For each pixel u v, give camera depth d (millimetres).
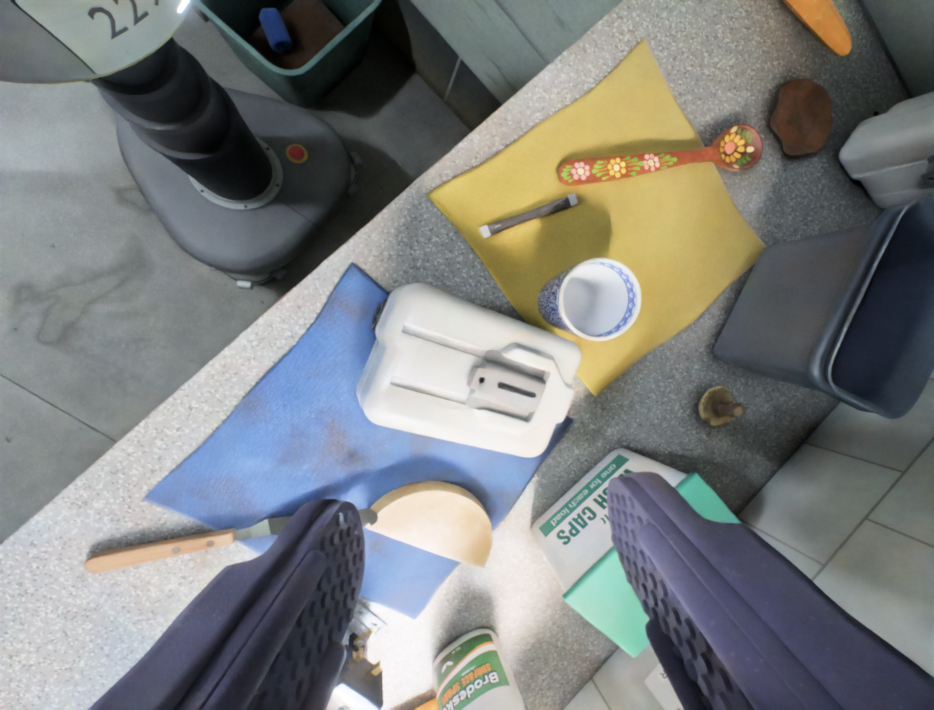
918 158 419
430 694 434
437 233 373
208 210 877
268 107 881
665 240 435
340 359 365
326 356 361
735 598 50
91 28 275
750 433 503
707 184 439
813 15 423
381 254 363
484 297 393
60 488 1095
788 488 496
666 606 67
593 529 370
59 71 299
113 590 342
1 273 1004
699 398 476
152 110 521
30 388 1049
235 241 898
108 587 341
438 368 283
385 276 366
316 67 951
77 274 1044
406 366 275
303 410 362
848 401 360
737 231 457
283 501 368
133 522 340
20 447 1060
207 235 882
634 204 420
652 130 414
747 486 514
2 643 327
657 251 434
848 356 413
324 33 1045
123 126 822
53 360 1054
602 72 394
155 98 497
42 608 331
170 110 532
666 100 413
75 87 994
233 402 347
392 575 404
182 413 338
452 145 1242
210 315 1133
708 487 351
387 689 420
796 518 465
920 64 471
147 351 1106
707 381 475
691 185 434
